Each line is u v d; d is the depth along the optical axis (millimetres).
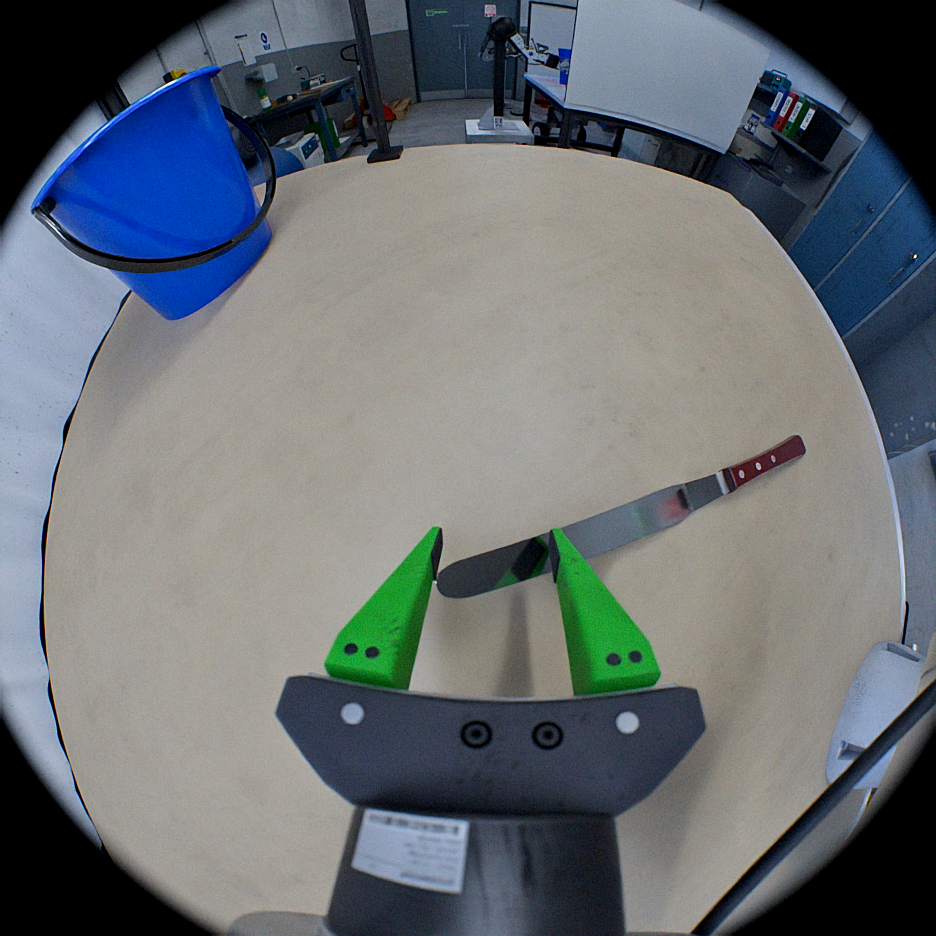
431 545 142
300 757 160
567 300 270
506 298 270
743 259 314
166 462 231
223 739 159
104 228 121
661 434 229
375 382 246
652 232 315
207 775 143
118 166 83
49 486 223
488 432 231
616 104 722
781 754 136
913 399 561
